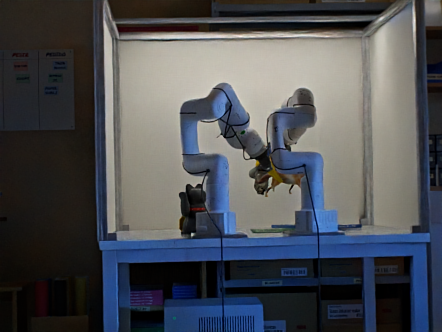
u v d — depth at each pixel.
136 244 2.863
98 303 4.165
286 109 3.086
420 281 2.918
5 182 4.164
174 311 3.284
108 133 3.379
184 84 3.727
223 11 3.953
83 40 4.199
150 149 3.711
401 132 3.248
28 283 4.036
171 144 3.717
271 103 3.744
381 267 3.821
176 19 3.486
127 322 3.628
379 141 3.598
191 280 4.160
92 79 4.196
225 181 2.963
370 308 3.683
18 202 4.164
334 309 3.848
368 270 3.688
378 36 3.578
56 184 4.173
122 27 3.808
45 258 4.161
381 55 3.534
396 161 3.330
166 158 3.714
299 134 3.333
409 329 4.083
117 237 3.082
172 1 4.223
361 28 4.257
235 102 3.030
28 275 4.155
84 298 3.983
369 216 3.722
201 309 3.289
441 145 4.251
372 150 3.727
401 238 2.909
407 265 4.095
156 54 3.725
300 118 3.077
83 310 3.977
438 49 4.270
